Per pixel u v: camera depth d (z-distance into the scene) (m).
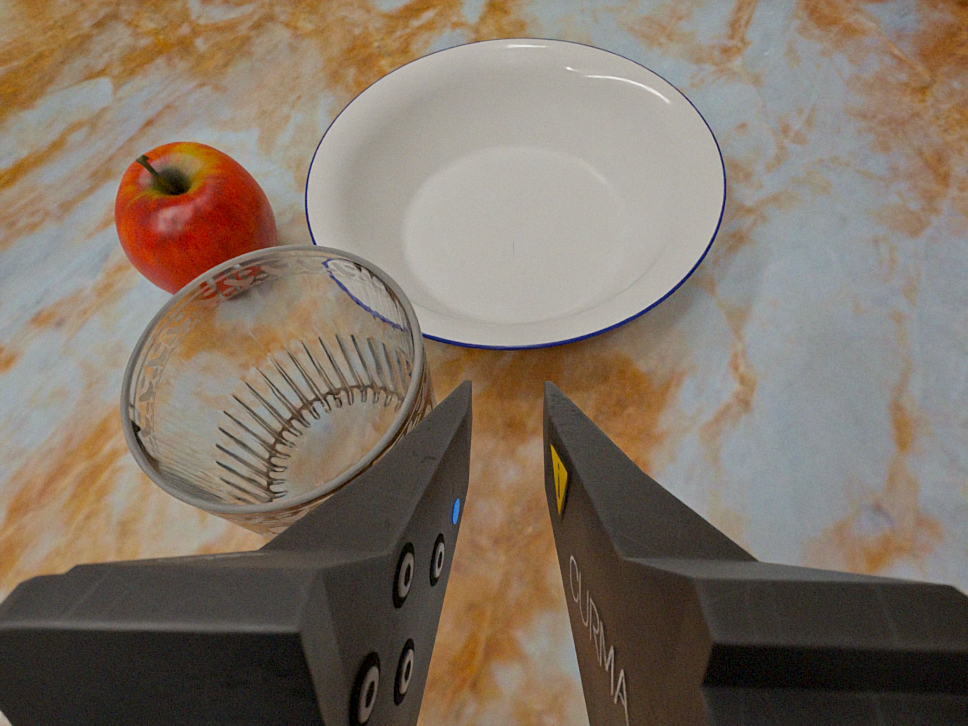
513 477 0.242
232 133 0.348
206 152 0.259
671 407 0.252
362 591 0.063
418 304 0.252
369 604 0.066
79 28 0.405
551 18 0.382
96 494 0.249
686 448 0.243
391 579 0.073
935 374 0.252
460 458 0.109
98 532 0.241
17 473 0.255
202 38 0.393
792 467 0.237
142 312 0.291
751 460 0.240
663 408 0.252
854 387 0.252
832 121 0.325
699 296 0.277
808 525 0.227
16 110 0.368
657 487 0.086
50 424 0.265
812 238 0.289
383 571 0.070
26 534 0.242
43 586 0.051
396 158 0.304
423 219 0.304
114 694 0.052
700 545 0.074
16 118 0.365
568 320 0.230
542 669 0.209
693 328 0.270
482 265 0.289
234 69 0.376
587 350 0.267
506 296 0.279
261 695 0.052
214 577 0.051
